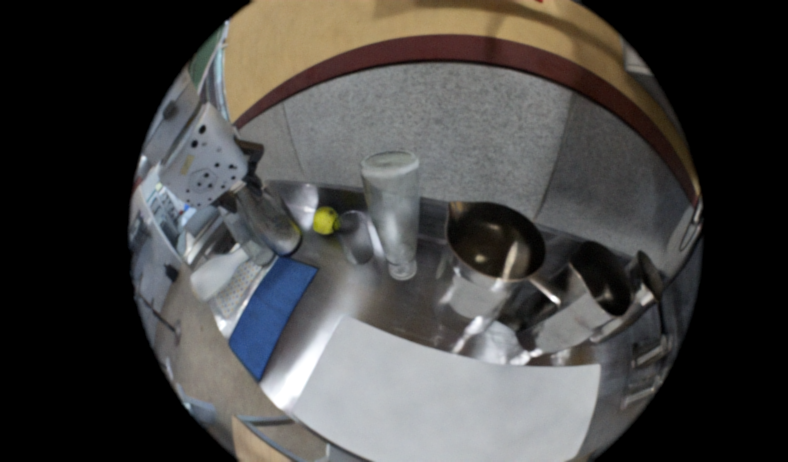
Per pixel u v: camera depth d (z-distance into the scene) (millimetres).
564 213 264
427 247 396
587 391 120
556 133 182
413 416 165
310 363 215
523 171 251
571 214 257
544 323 178
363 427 145
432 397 187
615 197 182
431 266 360
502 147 239
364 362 227
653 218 130
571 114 150
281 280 325
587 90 103
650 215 135
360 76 215
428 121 252
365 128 293
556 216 276
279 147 393
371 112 265
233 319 238
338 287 327
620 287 121
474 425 145
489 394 180
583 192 218
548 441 76
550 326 167
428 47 154
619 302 112
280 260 365
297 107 284
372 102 250
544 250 159
